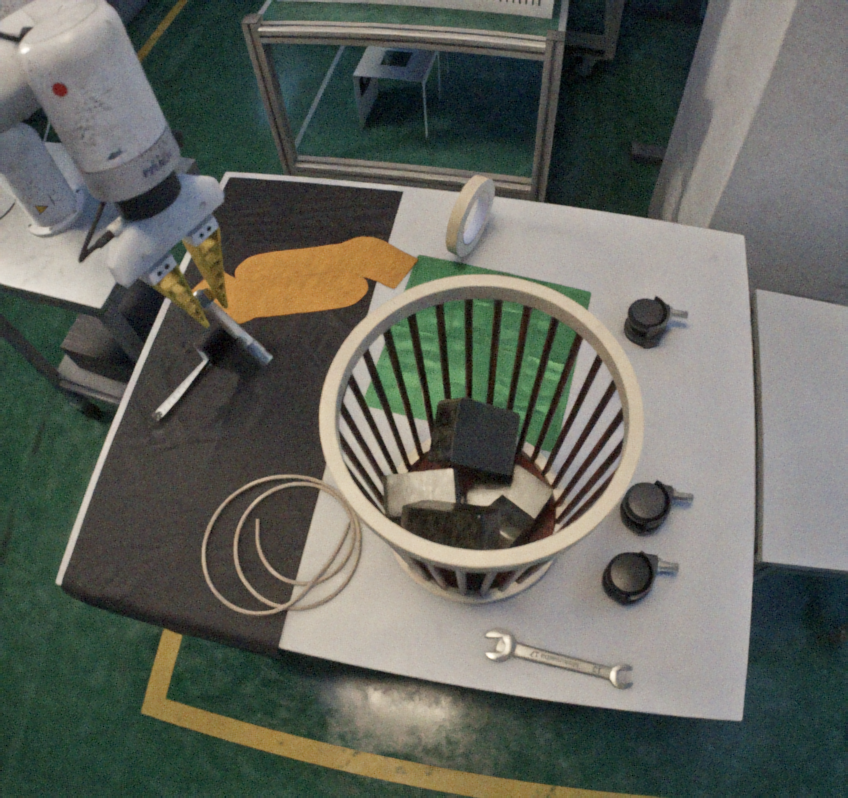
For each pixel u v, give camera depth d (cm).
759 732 127.6
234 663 140.6
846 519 83.5
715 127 108.4
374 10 107.5
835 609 138.6
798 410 91.5
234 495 80.4
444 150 136.8
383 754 130.8
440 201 101.2
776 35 76.7
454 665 70.9
